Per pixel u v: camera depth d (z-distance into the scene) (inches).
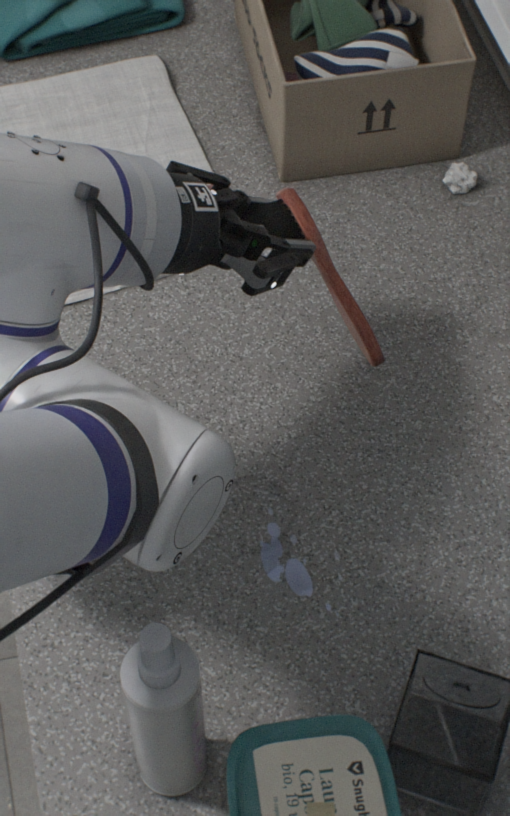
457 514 44.10
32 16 56.03
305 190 52.91
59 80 55.52
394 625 41.72
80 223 33.48
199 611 42.00
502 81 56.68
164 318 49.05
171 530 32.31
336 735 34.81
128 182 34.89
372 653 41.16
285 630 41.62
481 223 51.85
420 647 41.25
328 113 50.54
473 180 52.48
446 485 44.77
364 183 53.14
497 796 38.54
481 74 56.94
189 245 37.44
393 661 41.01
